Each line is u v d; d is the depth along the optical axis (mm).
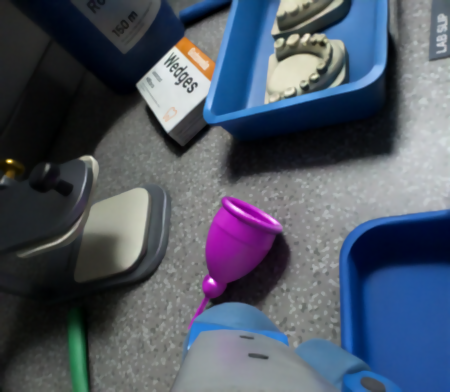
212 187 309
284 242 249
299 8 314
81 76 567
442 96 235
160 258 301
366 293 200
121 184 382
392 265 201
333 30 310
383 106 255
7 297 402
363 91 222
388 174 231
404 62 262
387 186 228
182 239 301
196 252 286
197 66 359
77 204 259
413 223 184
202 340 52
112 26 390
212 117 282
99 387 278
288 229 251
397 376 177
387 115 250
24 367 334
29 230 277
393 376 178
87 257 334
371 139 248
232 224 224
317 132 276
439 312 179
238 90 322
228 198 242
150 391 252
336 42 285
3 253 292
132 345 279
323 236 235
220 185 305
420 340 178
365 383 104
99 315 312
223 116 276
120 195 350
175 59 389
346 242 197
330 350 118
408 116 241
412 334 181
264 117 268
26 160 486
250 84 333
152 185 340
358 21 299
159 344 266
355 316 184
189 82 354
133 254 303
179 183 334
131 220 324
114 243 322
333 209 240
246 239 222
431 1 274
